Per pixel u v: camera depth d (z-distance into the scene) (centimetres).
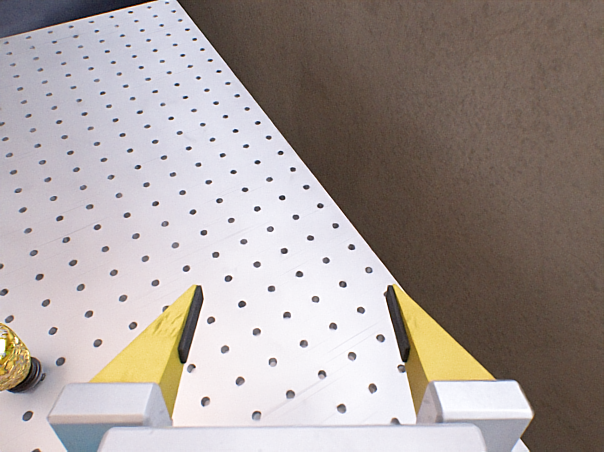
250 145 39.2
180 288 30.4
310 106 68.6
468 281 48.0
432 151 44.3
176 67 45.9
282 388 26.6
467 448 9.2
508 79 32.2
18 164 37.0
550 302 37.7
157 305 29.6
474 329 51.0
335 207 35.2
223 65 46.3
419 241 54.4
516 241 38.4
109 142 38.9
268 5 67.4
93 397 10.8
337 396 26.4
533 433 48.5
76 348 27.7
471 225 43.4
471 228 43.6
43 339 28.0
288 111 78.9
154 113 41.4
